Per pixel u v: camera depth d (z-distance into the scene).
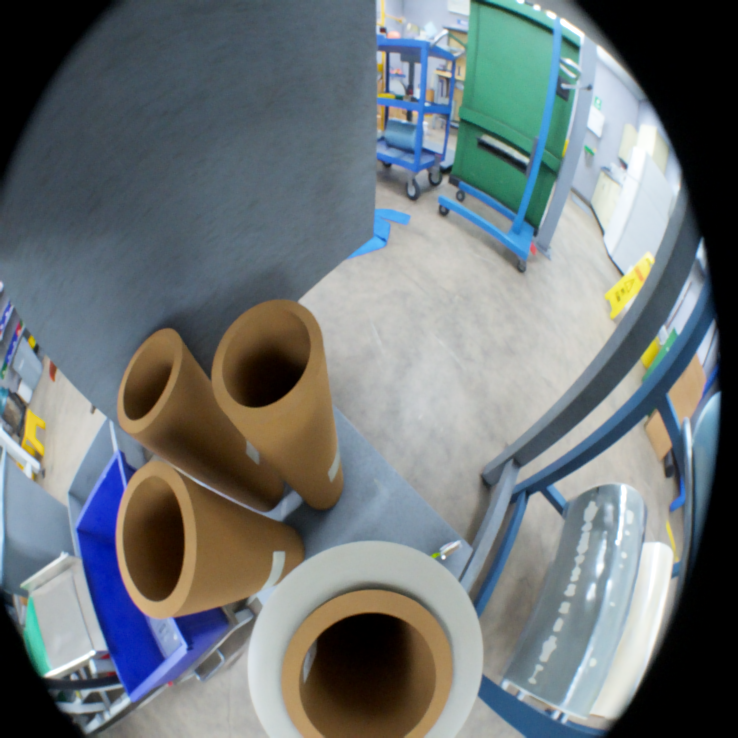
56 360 0.111
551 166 0.851
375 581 0.108
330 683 0.119
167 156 0.138
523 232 1.077
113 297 0.157
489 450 0.669
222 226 0.232
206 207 0.204
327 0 0.118
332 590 0.107
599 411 0.665
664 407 0.099
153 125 0.108
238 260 0.275
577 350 0.820
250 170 0.220
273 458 0.203
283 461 0.208
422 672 0.096
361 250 1.124
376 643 0.203
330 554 0.115
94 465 0.541
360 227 0.436
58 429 0.763
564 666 0.119
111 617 0.249
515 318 0.909
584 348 0.824
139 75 0.063
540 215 1.163
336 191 0.340
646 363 0.703
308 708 0.077
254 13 0.093
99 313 0.148
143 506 0.139
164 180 0.150
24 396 0.815
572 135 0.550
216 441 0.237
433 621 0.092
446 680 0.075
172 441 0.180
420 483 0.648
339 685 0.122
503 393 0.751
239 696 0.379
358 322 0.917
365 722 0.083
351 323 0.916
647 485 0.415
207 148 0.167
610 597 0.118
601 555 0.179
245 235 0.264
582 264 1.204
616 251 1.250
